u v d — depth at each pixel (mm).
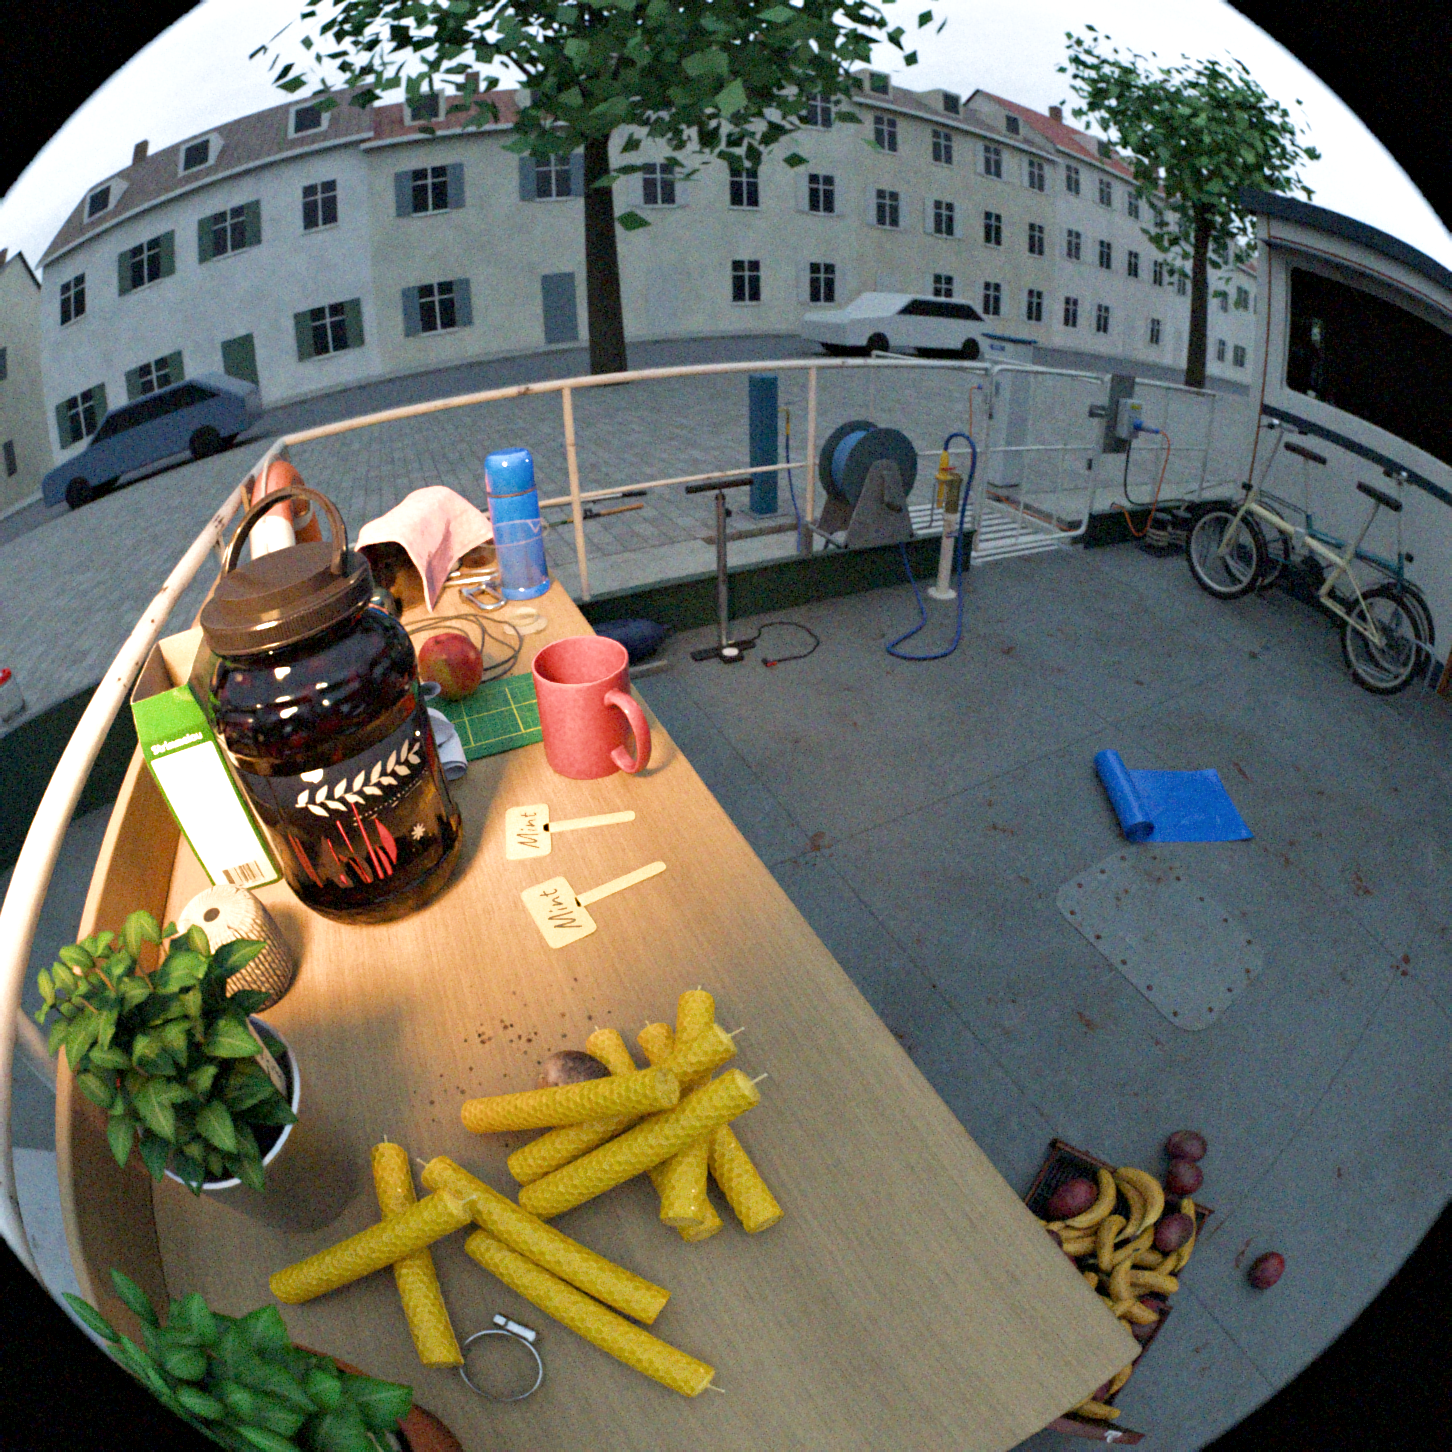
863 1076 373
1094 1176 929
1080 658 2472
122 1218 207
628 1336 233
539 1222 279
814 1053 389
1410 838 1491
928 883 1599
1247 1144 909
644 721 562
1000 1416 185
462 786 606
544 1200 291
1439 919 1192
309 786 381
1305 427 2648
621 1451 187
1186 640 2606
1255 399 2896
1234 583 3186
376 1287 252
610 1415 206
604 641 616
